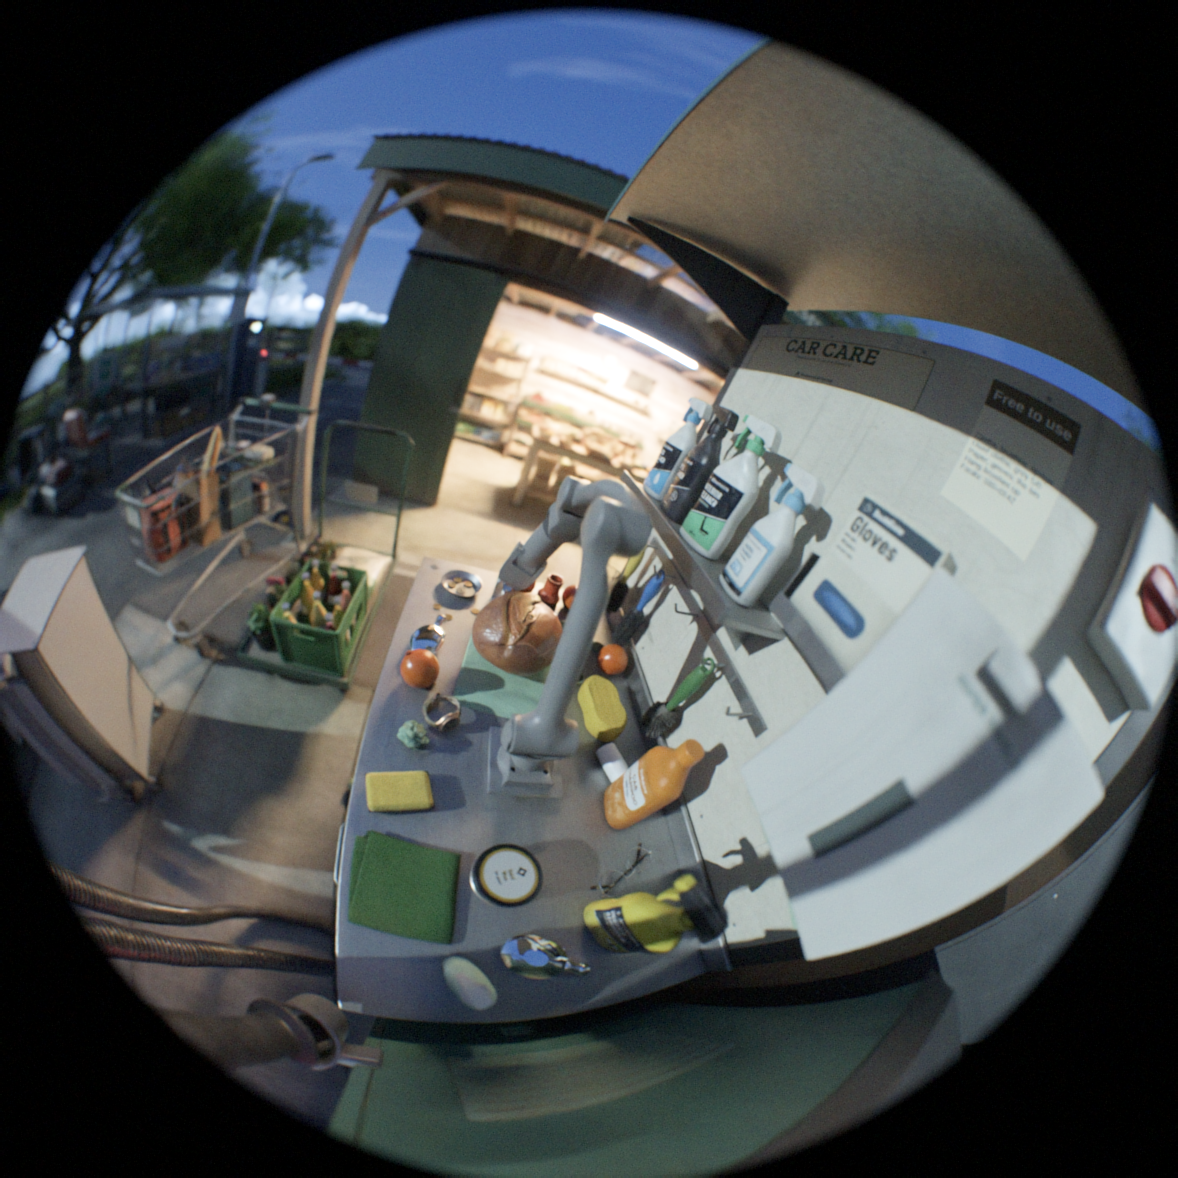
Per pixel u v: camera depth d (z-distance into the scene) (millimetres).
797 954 239
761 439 495
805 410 494
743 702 526
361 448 2468
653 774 480
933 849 123
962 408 210
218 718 869
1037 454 115
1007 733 103
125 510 456
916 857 134
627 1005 318
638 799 492
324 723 1172
